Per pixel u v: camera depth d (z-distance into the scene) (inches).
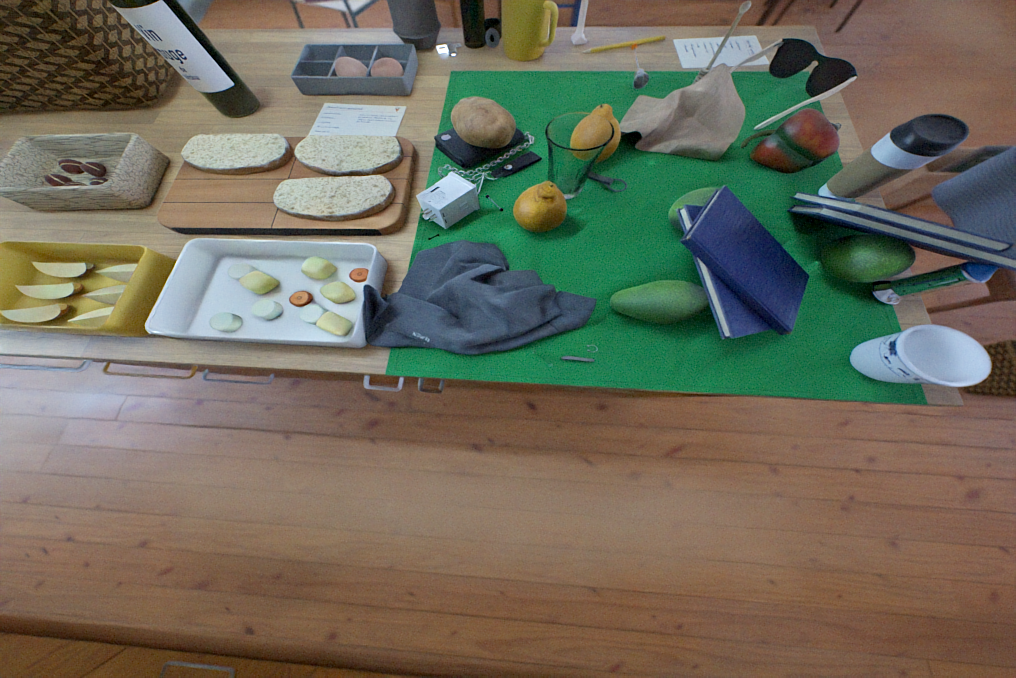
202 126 20.30
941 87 67.13
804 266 15.35
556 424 46.59
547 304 14.43
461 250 15.05
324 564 41.62
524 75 20.81
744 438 45.03
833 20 75.95
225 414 48.81
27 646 35.29
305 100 20.81
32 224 18.02
